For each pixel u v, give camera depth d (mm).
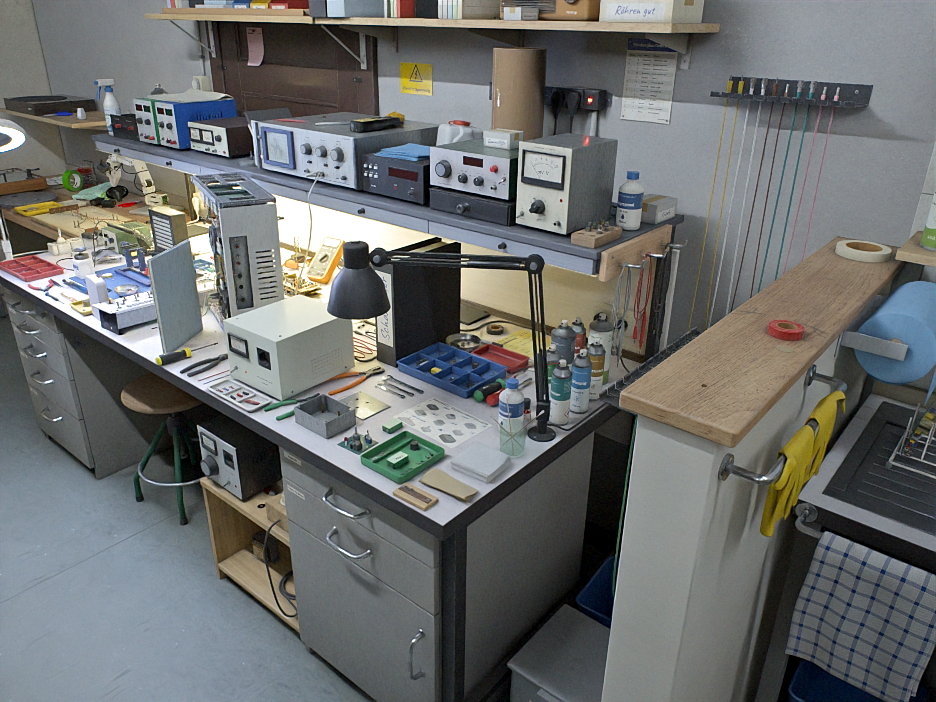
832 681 1831
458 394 1933
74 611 2282
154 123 2751
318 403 1840
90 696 2000
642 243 1745
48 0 4011
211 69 3180
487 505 1558
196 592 2364
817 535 1337
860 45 1618
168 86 3497
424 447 1700
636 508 1086
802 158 1768
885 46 1588
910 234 1663
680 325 2123
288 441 1736
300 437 1739
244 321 1925
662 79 1927
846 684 1809
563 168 1646
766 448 1187
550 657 1702
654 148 2005
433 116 2482
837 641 1361
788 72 1729
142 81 3637
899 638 1285
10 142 2331
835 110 1690
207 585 2393
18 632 2202
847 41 1631
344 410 1806
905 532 1321
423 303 2102
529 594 1974
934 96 1560
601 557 2544
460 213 1854
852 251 1591
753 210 1883
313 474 1769
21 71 4193
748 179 1800
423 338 2147
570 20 1855
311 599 1986
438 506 1502
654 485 1051
